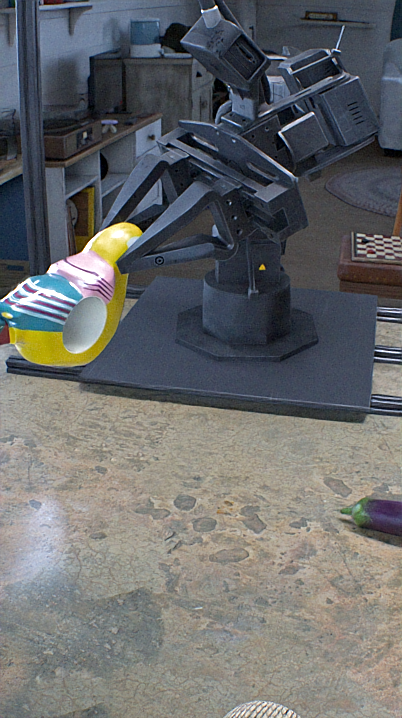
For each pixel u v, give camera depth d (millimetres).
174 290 1322
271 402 1035
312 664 631
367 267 2794
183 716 582
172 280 1363
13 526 804
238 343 1117
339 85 558
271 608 697
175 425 989
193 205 499
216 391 1013
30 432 973
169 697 601
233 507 837
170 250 521
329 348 1123
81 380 1089
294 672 624
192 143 596
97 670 627
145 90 4730
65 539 787
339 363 1081
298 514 824
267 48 6987
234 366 1074
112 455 928
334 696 597
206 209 4708
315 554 765
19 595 709
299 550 771
